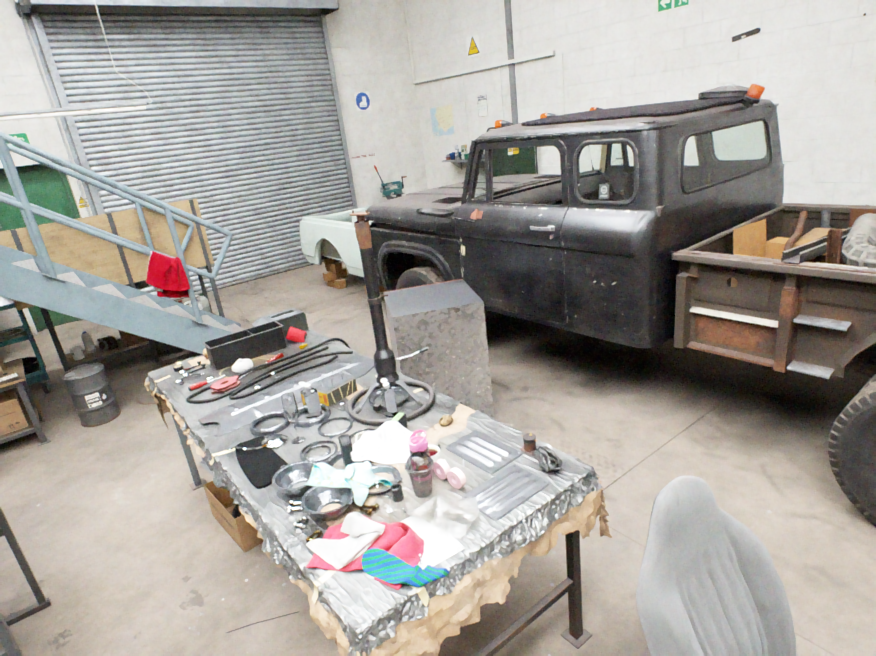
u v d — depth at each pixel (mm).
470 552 1637
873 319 2618
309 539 1745
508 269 3995
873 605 2220
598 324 3549
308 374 2969
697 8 5795
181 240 5620
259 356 3309
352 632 1425
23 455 4179
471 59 8504
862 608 2213
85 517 3363
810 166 5439
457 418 2371
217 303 5971
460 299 3693
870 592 2277
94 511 3410
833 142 5232
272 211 8585
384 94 9407
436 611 1544
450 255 4455
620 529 2767
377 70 9235
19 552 2591
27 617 2666
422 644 1524
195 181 7819
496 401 4133
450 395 3777
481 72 8425
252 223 8434
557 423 3752
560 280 3656
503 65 8039
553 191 4889
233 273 8421
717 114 3424
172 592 2712
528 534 1743
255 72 7999
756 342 3071
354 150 9292
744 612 1672
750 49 5532
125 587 2779
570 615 2199
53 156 3852
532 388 4260
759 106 3767
